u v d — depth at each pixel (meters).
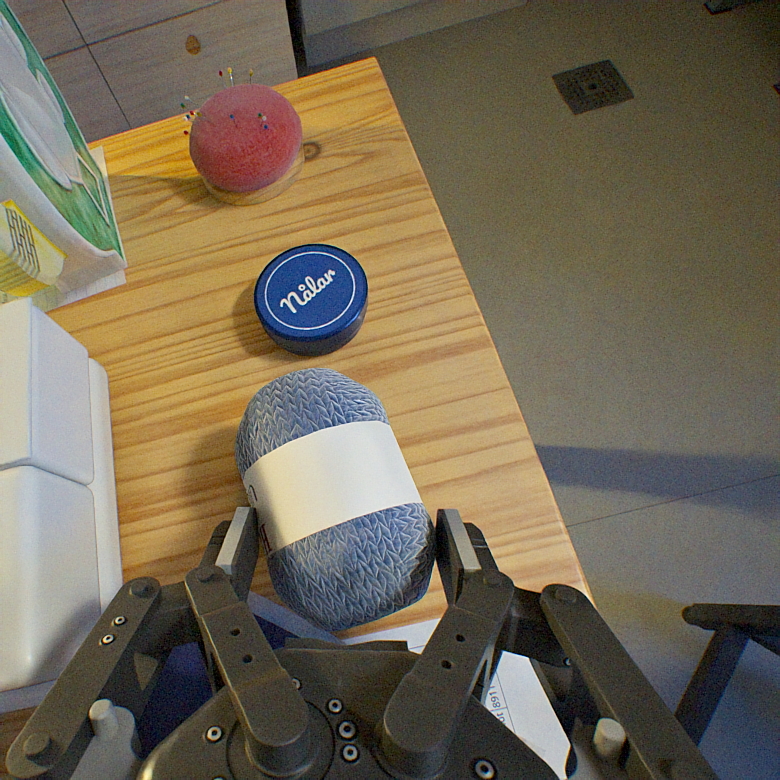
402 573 0.161
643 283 1.031
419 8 1.323
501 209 1.146
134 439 0.256
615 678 0.105
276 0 1.056
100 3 0.993
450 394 0.238
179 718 0.199
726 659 0.678
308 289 0.245
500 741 0.094
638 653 0.810
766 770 0.731
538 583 0.205
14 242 0.186
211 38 1.099
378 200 0.284
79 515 0.196
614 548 0.870
